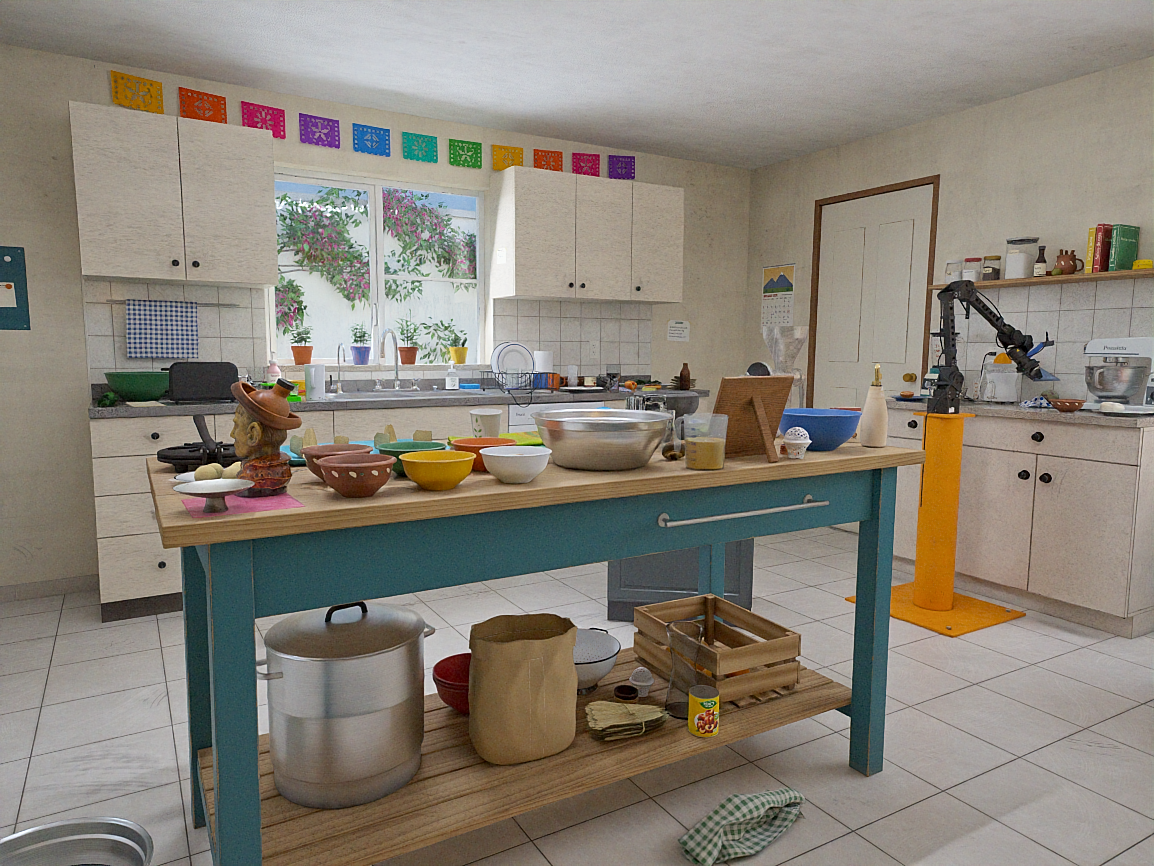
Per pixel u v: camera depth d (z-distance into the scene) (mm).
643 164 5001
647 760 1815
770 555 4340
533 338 4719
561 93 3836
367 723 1610
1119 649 3045
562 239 4385
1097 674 2810
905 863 1772
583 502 1586
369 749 1618
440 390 4306
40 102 3402
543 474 1624
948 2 2837
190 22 3054
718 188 5332
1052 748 2288
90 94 3487
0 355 3417
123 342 3637
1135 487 3045
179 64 3511
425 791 1685
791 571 4034
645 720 1942
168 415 3213
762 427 1814
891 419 3969
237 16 2990
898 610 3415
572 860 1767
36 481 3527
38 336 3477
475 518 1466
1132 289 3470
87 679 2710
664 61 3403
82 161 3222
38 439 3515
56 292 3494
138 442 3186
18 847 1597
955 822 1927
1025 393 3888
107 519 3159
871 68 3491
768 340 2396
